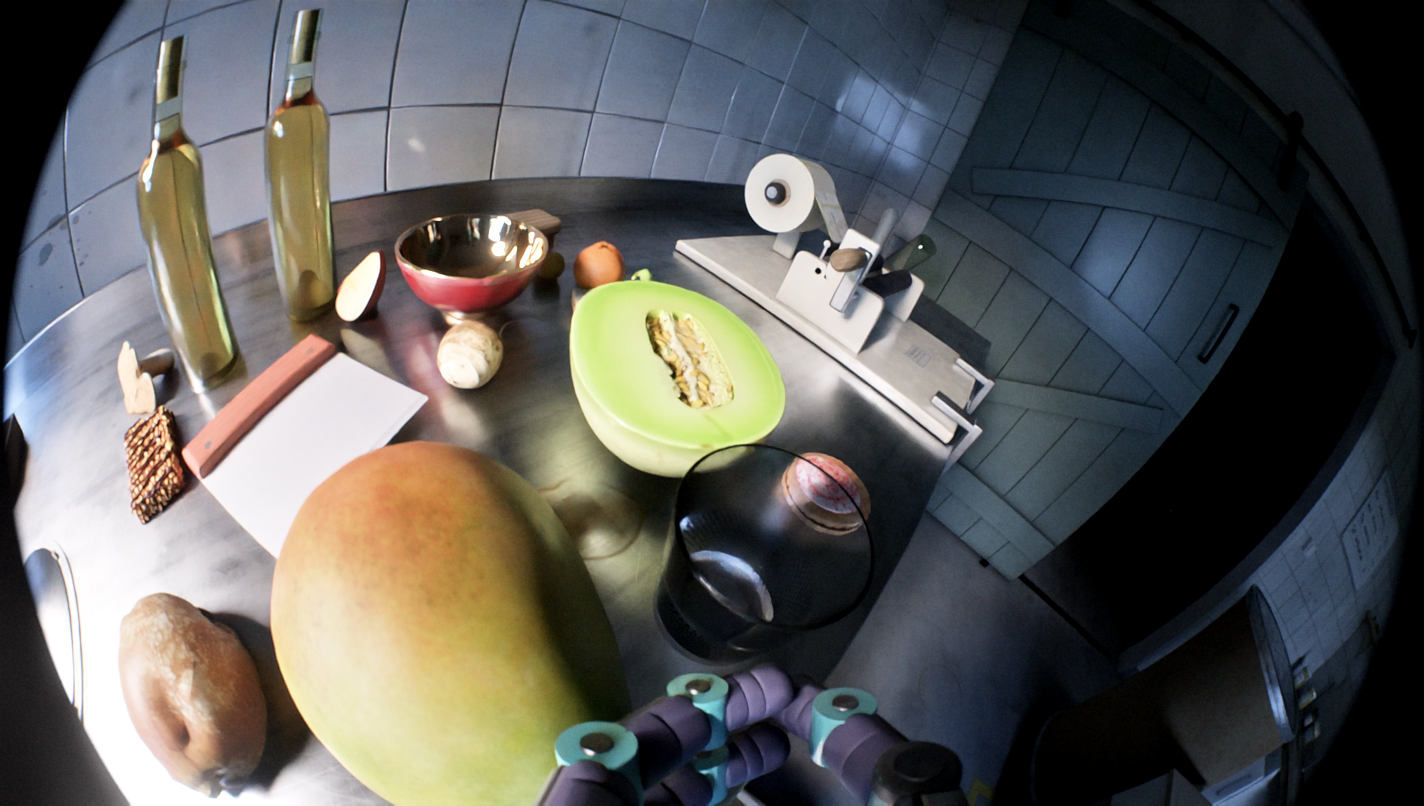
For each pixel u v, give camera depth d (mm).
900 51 969
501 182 481
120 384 110
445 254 355
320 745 91
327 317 282
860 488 326
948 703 1000
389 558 87
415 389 268
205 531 120
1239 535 1465
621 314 293
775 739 83
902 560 1421
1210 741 281
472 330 271
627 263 525
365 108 302
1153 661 1023
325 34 202
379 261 281
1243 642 354
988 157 1088
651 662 193
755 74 703
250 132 202
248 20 113
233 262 246
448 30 309
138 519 84
